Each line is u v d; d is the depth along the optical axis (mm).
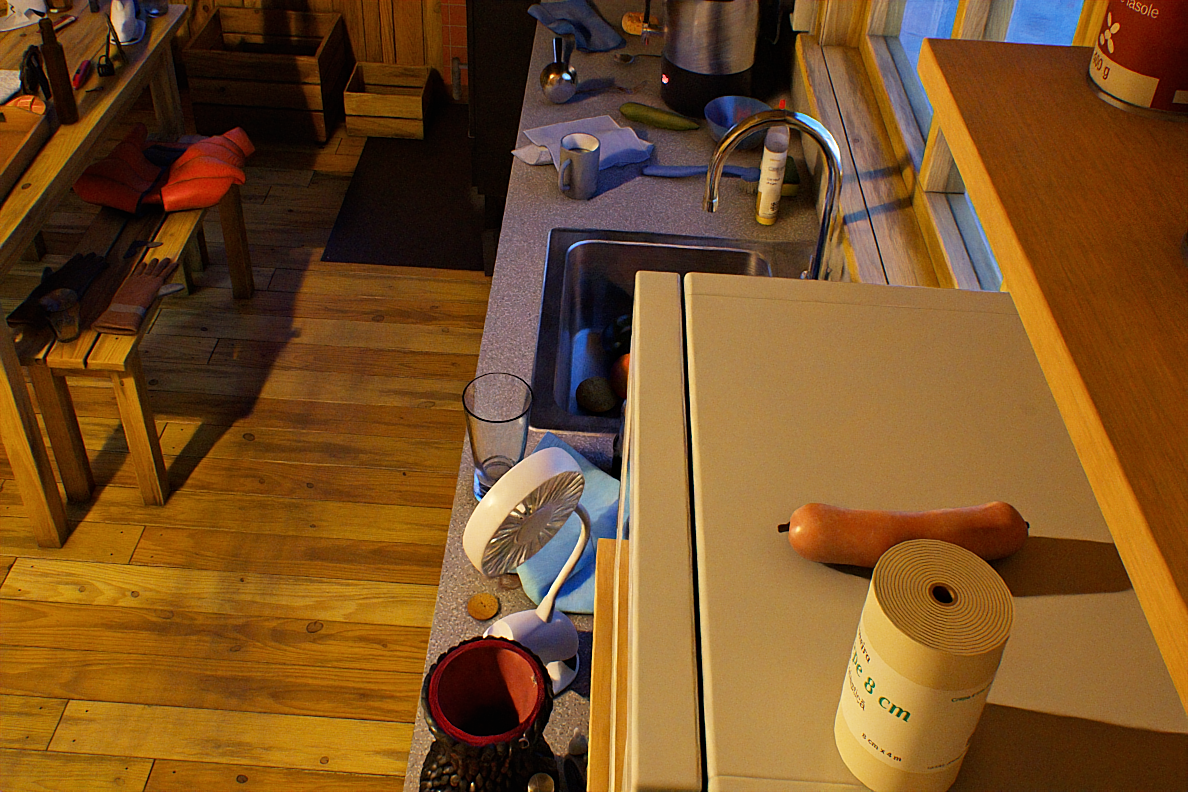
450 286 3584
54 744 2323
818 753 457
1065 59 654
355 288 3558
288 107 4141
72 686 2428
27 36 3019
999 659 406
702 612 510
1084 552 544
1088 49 665
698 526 550
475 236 3801
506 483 1112
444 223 3855
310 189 3993
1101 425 413
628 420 730
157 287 2683
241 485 2895
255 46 4324
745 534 545
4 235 2307
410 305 3500
